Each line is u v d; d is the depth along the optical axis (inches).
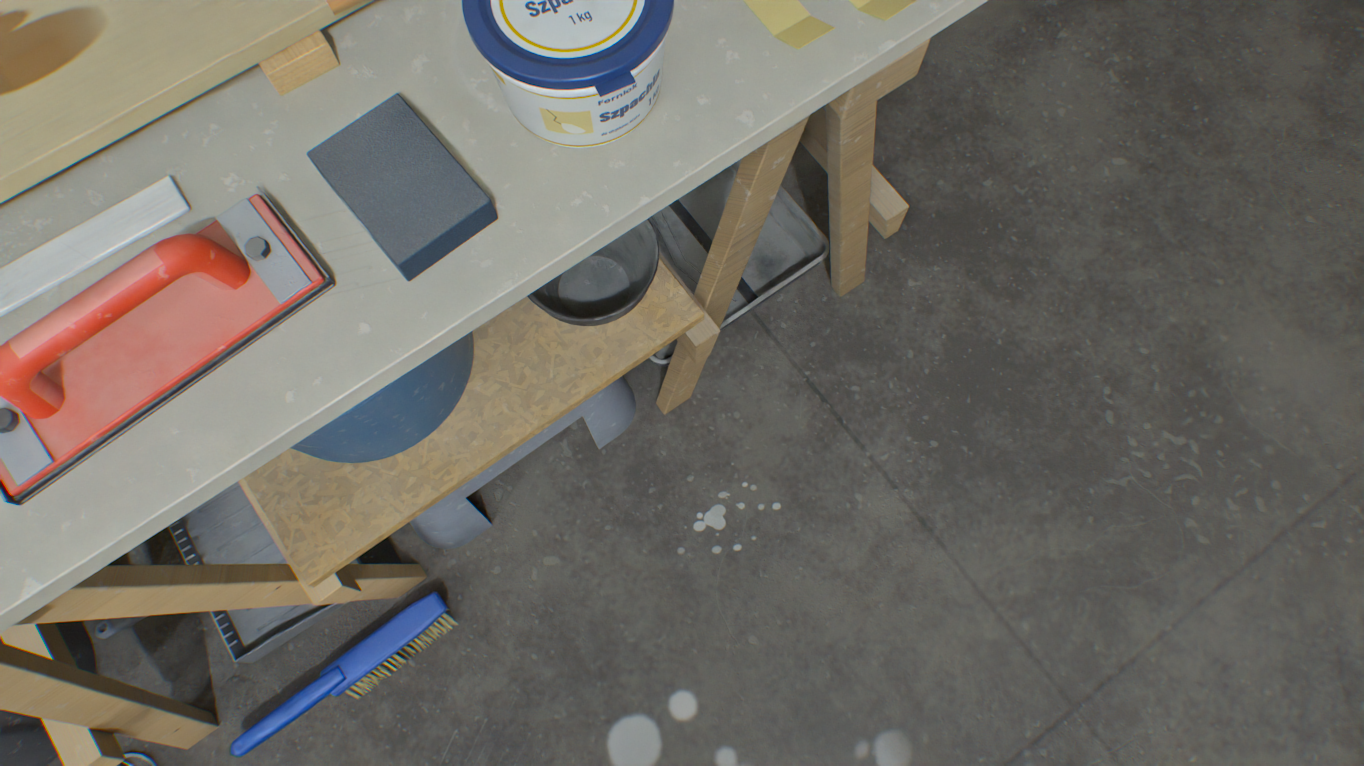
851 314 52.99
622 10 21.43
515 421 38.26
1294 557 48.26
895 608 47.71
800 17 25.37
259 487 37.52
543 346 39.31
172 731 42.11
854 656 46.98
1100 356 51.96
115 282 20.20
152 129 24.54
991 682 46.49
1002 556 48.48
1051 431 50.61
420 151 23.07
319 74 24.95
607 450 50.62
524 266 23.09
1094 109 57.14
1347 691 46.12
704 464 50.29
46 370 21.86
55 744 35.15
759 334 52.67
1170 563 48.25
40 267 23.05
